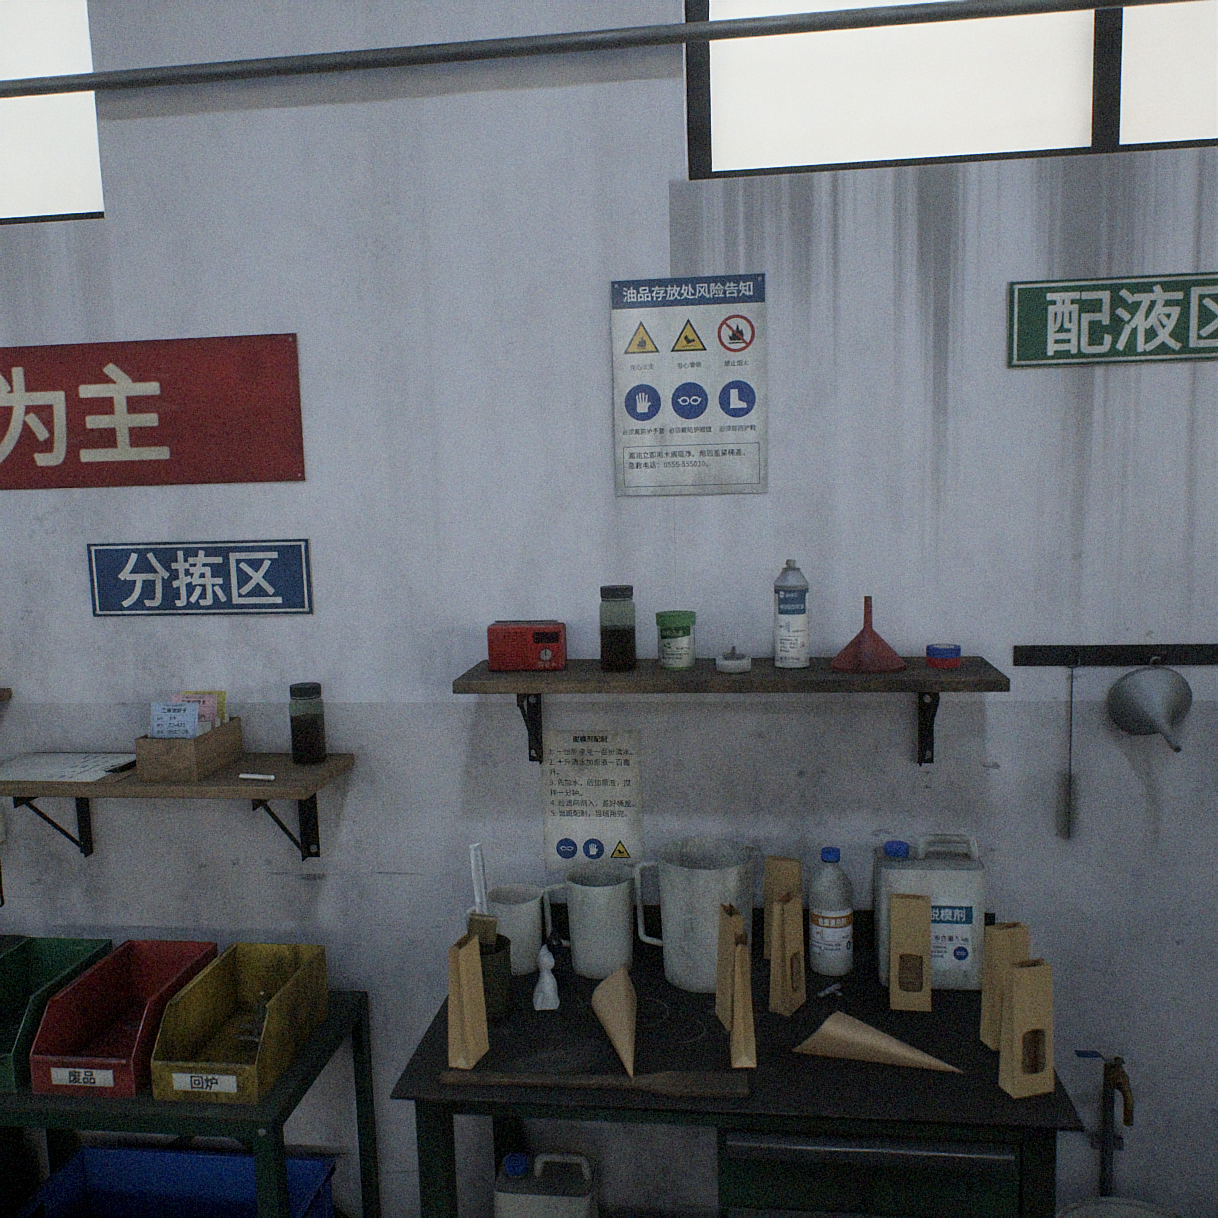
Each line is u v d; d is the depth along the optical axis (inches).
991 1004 72.25
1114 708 81.36
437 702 90.20
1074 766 84.20
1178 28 82.23
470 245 85.25
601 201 83.56
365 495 88.82
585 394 85.53
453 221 85.19
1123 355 79.96
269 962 89.09
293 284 87.44
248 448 89.43
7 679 94.99
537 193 84.11
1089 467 81.38
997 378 81.45
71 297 89.97
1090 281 79.63
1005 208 79.93
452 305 86.01
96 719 94.37
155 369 89.62
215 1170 94.75
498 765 90.19
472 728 90.09
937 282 81.16
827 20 77.54
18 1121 77.07
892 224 81.07
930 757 85.42
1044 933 86.09
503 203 84.53
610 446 85.77
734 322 83.23
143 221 88.39
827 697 86.00
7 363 91.22
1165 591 81.77
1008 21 83.68
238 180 86.98
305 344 87.92
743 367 83.55
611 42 79.71
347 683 91.01
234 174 86.96
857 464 83.52
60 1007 81.58
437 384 86.94
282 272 87.44
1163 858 84.19
